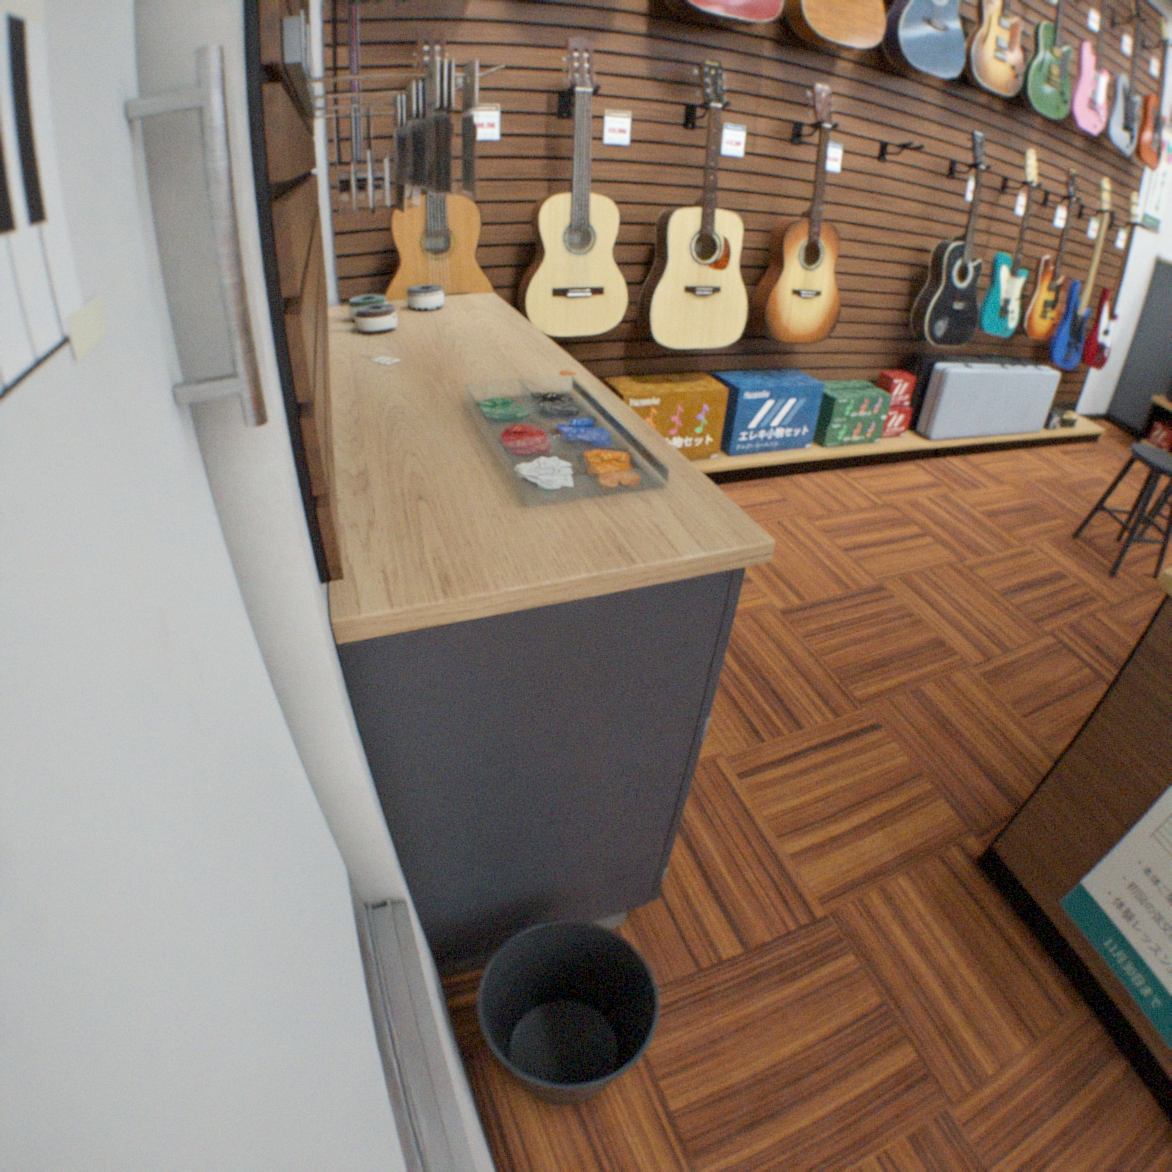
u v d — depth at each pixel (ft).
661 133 6.535
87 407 0.626
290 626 1.492
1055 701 5.395
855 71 6.642
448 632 1.929
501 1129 2.719
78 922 0.408
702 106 6.039
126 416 0.759
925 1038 3.059
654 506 2.352
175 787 0.727
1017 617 6.474
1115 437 12.093
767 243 7.774
